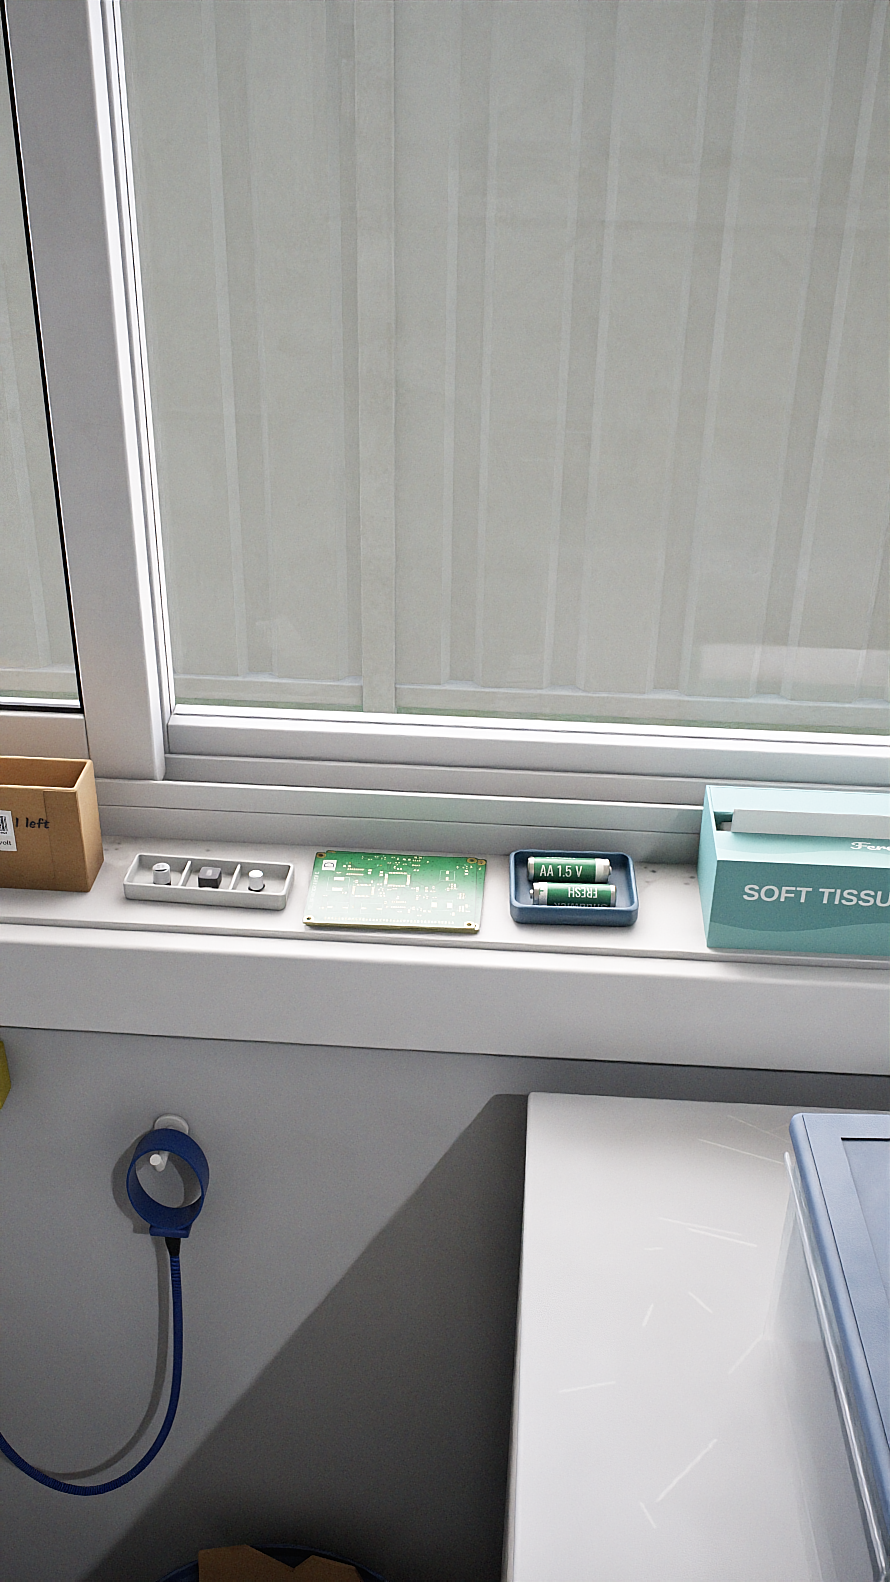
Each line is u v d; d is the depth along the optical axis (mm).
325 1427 1124
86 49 748
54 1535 1219
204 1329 1077
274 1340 1078
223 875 935
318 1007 898
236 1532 1199
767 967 876
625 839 951
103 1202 1019
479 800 945
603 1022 889
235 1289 1054
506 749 971
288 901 917
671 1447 692
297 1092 957
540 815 947
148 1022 913
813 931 873
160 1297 1063
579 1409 709
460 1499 1157
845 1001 869
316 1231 1019
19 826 901
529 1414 706
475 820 952
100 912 905
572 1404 711
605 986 876
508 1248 1014
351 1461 1142
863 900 860
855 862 852
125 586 895
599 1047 899
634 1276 777
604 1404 711
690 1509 665
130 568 889
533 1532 655
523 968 874
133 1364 1103
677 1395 716
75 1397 1127
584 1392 717
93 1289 1064
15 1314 1084
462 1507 1162
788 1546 650
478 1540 1182
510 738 968
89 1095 971
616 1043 896
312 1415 1118
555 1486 674
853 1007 871
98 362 828
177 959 887
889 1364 562
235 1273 1045
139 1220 1026
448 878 932
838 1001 870
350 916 897
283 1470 1154
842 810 899
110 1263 1049
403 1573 1211
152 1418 1133
